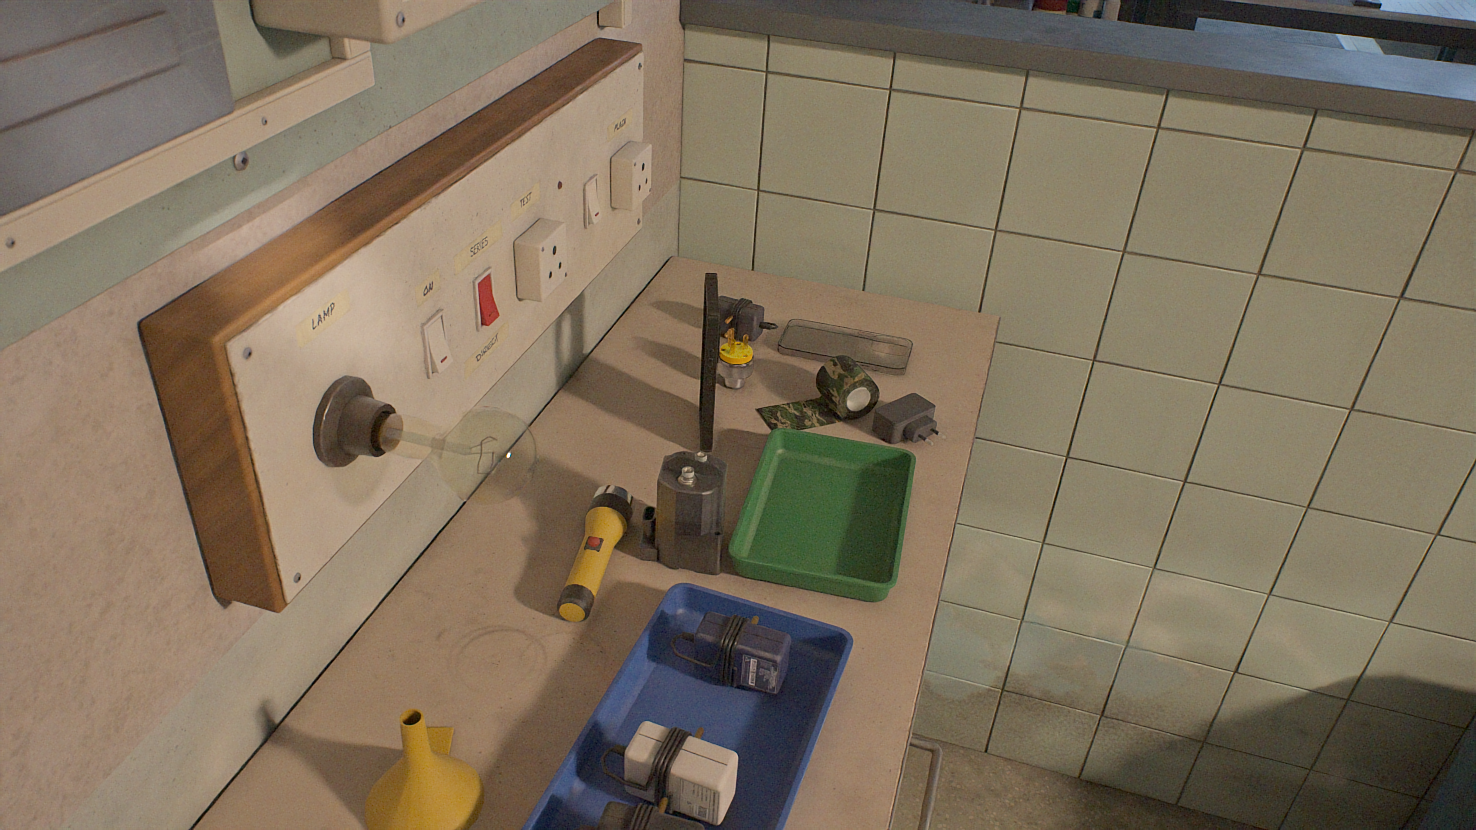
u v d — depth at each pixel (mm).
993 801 1753
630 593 928
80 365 558
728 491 1051
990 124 1289
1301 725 1607
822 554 979
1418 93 1125
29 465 540
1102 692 1687
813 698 839
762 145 1388
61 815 610
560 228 912
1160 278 1324
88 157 399
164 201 562
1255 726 1633
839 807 761
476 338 859
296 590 692
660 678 848
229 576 680
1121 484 1487
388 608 898
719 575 952
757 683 827
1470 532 1374
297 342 639
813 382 1223
